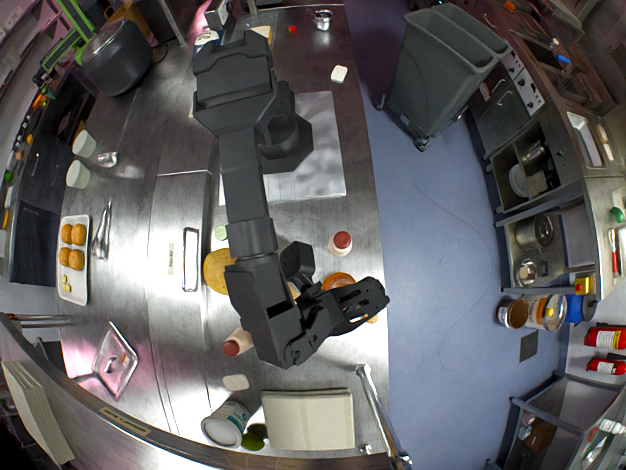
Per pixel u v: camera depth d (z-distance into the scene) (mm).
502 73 1189
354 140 691
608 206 641
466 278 1414
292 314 216
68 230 542
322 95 723
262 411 451
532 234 1165
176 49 852
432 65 1068
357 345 521
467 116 1822
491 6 1095
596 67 795
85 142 702
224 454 157
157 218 575
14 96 578
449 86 1078
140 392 424
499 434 948
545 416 634
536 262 1267
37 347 384
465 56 1063
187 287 522
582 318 862
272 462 158
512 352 1214
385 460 158
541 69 893
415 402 1145
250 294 206
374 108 1806
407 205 1569
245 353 506
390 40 2103
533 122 1027
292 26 833
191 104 696
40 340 400
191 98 704
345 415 424
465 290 1389
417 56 1106
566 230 1360
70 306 482
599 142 764
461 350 1256
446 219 1541
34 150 773
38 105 859
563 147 809
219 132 231
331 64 790
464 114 1827
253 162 231
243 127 234
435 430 1047
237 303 222
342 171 643
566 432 556
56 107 1171
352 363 505
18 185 630
